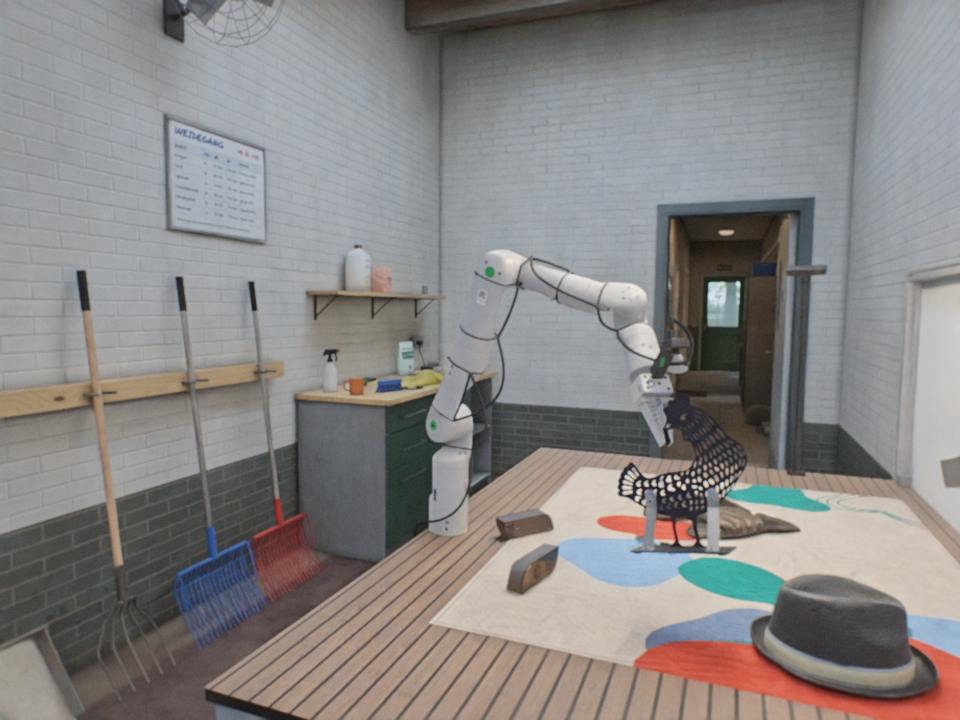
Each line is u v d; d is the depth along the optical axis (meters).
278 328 3.425
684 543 1.587
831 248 4.296
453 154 5.222
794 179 4.345
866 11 4.016
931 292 2.001
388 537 3.441
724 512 1.709
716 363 14.591
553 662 1.048
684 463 2.423
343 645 1.095
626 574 1.398
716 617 1.205
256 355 3.270
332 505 3.554
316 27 3.634
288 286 3.490
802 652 1.022
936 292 1.951
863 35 4.077
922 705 0.941
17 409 2.086
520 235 5.069
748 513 1.688
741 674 1.017
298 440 3.604
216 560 2.801
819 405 4.393
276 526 3.159
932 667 1.015
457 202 5.240
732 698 0.955
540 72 4.915
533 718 0.904
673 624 1.177
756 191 4.435
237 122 3.079
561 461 2.436
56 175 2.258
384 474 3.418
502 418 5.239
